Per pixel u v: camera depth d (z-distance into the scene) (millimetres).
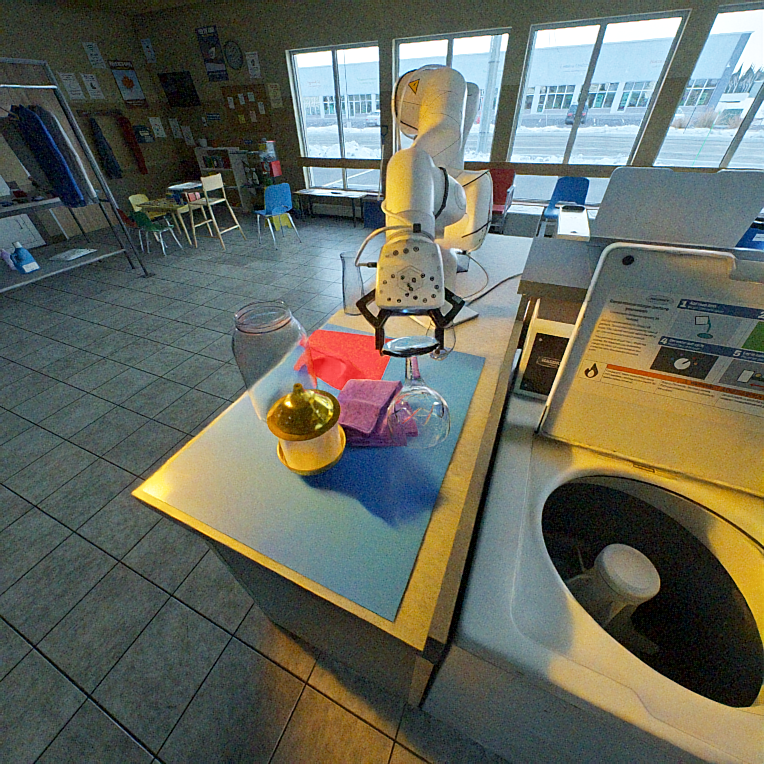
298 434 573
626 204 1167
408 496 615
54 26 4458
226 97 5279
